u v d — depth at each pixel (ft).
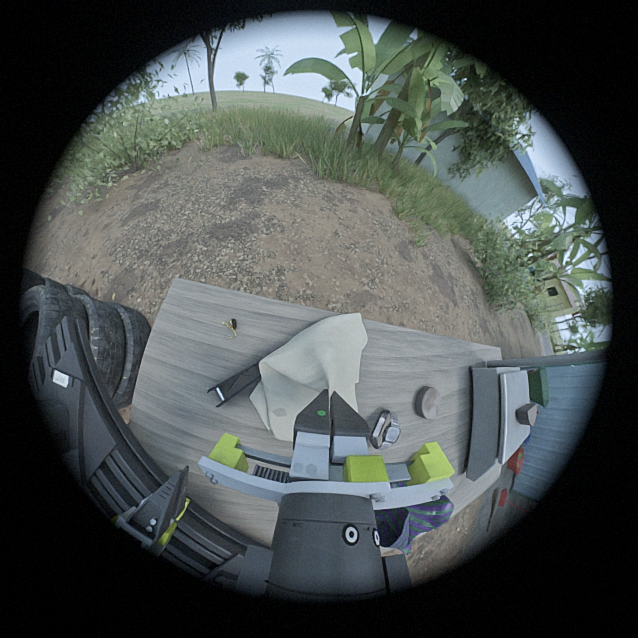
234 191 4.173
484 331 4.902
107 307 1.401
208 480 0.400
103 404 0.323
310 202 4.680
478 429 0.683
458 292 5.146
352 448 0.222
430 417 0.692
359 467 0.173
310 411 0.317
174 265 2.856
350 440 0.241
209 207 3.699
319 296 3.449
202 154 4.946
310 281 3.532
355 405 0.613
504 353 4.996
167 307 0.640
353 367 0.703
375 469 0.167
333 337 0.664
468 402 0.864
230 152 5.356
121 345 1.430
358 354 0.764
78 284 1.793
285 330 0.765
